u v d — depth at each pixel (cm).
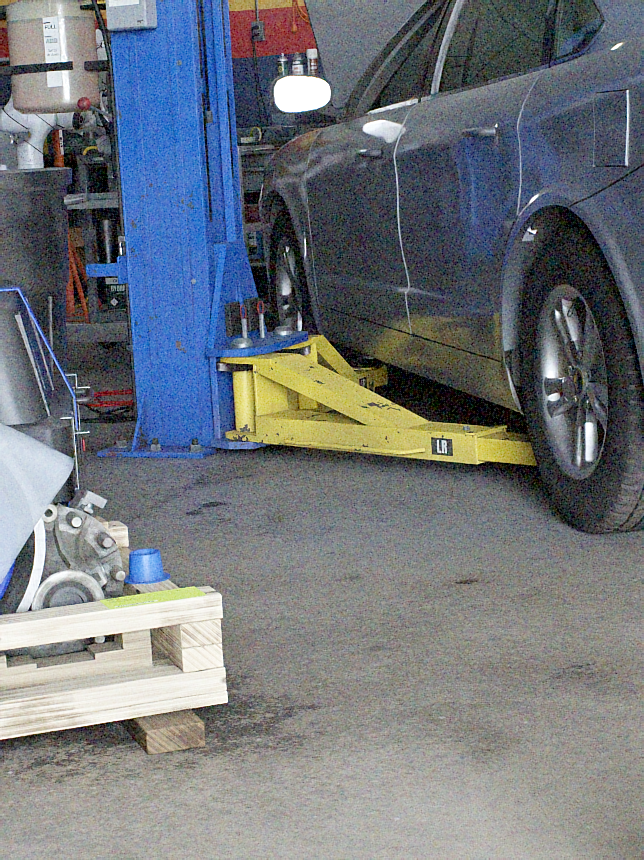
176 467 505.6
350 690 291.0
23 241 416.6
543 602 338.7
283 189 637.1
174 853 227.4
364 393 491.0
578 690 284.4
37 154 773.9
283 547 397.4
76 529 288.9
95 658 284.4
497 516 417.2
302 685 295.2
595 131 368.3
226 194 535.5
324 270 602.8
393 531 407.4
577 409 409.7
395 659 307.0
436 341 489.1
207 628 272.7
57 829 237.7
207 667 273.6
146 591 292.9
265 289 1099.0
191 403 528.3
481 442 455.7
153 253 524.9
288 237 648.8
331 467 492.1
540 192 394.7
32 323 372.1
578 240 379.7
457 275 460.9
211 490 468.5
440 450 463.7
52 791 252.1
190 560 389.8
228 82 531.6
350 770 253.9
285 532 412.7
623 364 361.2
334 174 567.1
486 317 440.9
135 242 526.5
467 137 439.3
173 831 234.8
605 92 364.3
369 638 320.8
